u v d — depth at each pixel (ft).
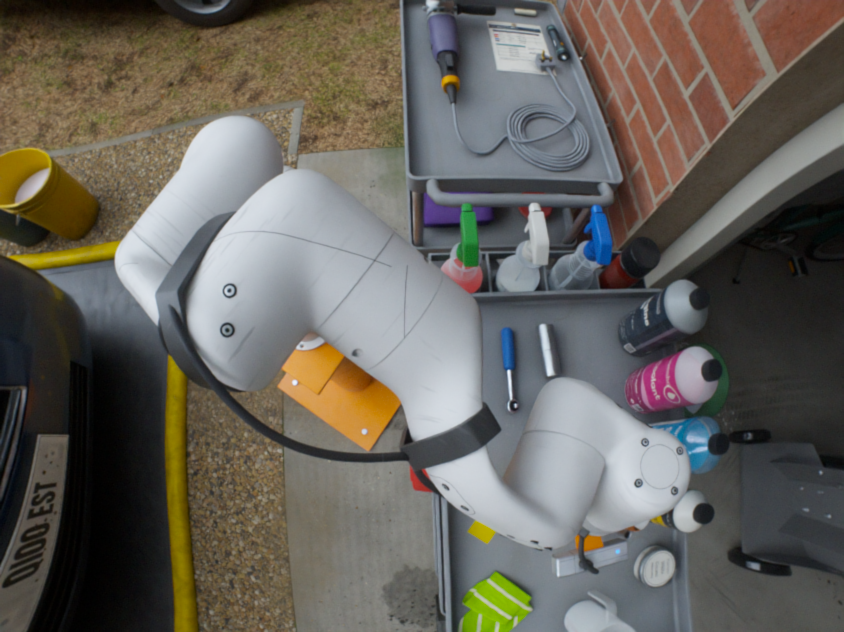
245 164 0.967
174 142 6.010
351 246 0.787
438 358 0.843
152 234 0.889
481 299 2.430
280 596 4.274
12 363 2.978
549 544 0.906
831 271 5.457
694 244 2.794
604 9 2.699
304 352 2.798
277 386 4.973
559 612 1.997
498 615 1.971
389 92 6.201
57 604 3.289
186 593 4.096
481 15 3.247
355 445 4.789
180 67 6.567
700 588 4.206
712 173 2.105
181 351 0.723
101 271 5.369
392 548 4.468
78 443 3.723
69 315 3.888
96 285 5.309
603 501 1.032
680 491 0.892
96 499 4.472
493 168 2.745
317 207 0.773
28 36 6.890
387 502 4.616
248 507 4.583
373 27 6.714
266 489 4.638
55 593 3.240
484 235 3.744
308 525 4.527
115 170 5.919
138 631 4.045
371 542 4.485
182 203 0.912
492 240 3.732
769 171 1.887
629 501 0.916
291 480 4.668
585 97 2.953
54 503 3.128
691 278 5.371
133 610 4.107
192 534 4.451
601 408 1.028
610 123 2.969
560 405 1.052
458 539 2.135
